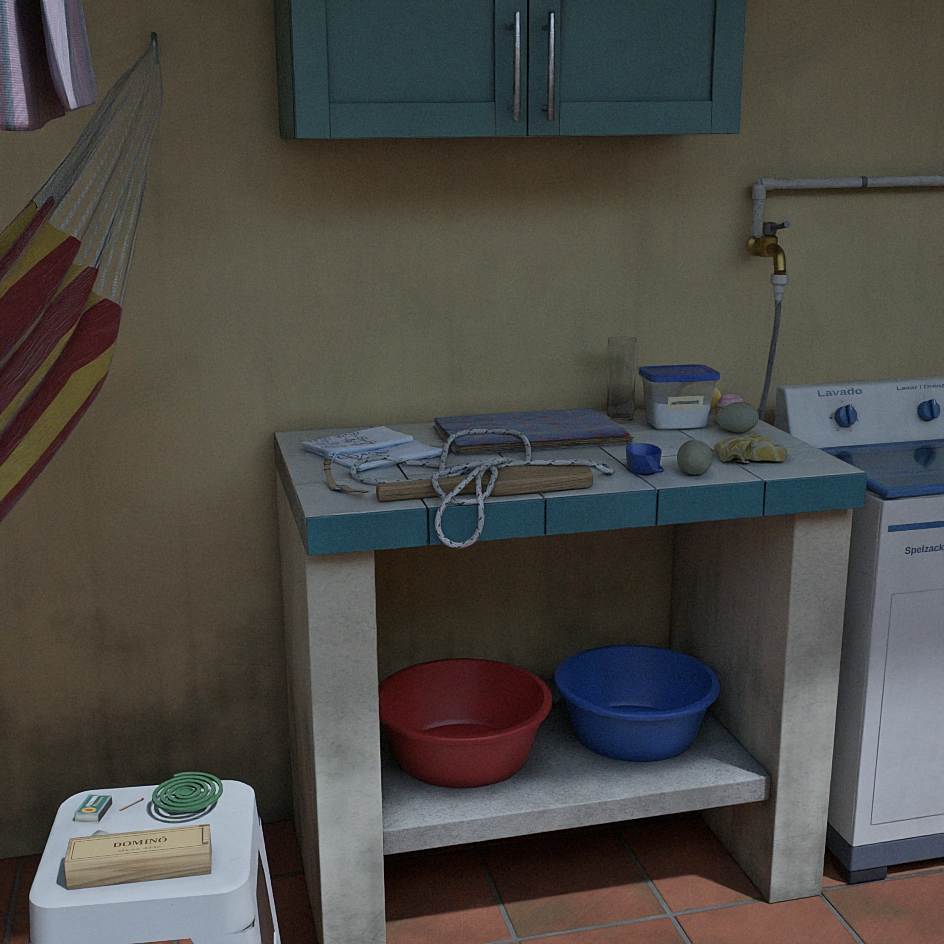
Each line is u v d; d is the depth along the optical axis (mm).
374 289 2359
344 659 1983
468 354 2438
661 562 2666
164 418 2330
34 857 2492
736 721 2405
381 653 2565
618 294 2479
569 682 2462
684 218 2470
